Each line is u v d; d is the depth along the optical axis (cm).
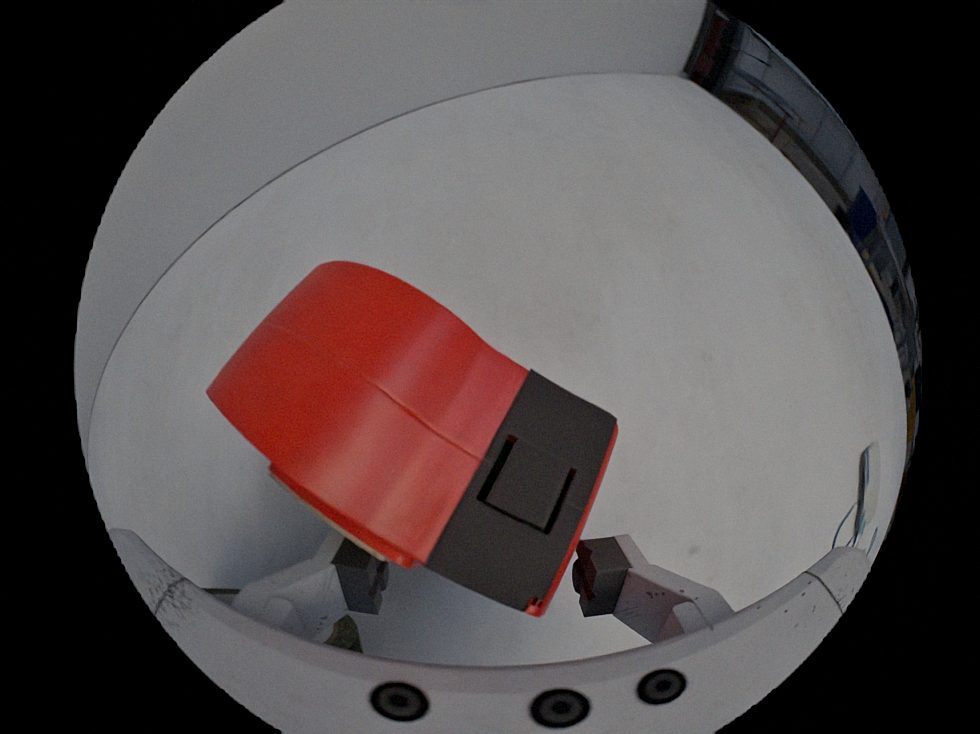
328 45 15.3
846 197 251.0
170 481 14.9
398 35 18.6
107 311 13.5
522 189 25.2
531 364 20.3
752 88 277.7
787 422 20.8
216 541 14.3
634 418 19.8
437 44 22.1
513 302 21.6
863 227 182.4
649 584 6.3
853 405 22.5
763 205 30.6
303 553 15.3
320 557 6.6
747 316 23.6
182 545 13.4
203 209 19.9
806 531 17.6
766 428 20.4
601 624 15.4
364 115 25.5
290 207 23.1
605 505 17.9
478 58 26.5
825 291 27.4
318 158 25.4
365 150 25.9
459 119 28.5
